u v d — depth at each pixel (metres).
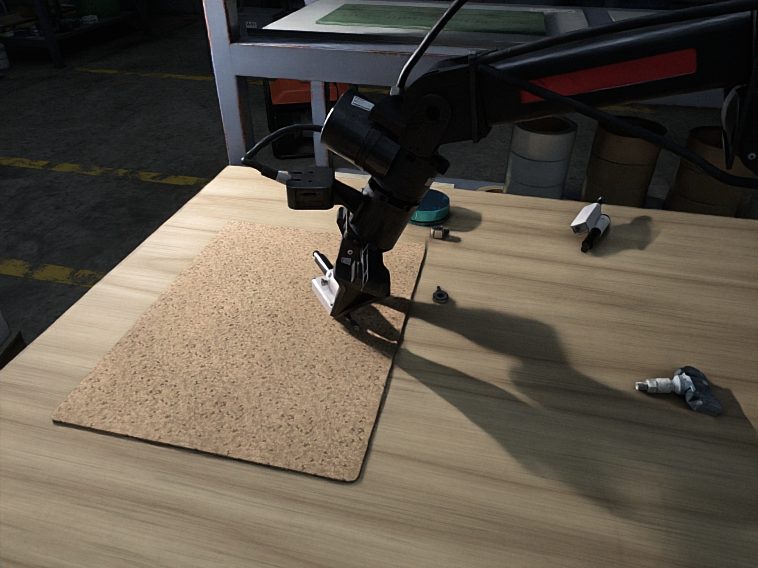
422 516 0.418
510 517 0.418
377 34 0.902
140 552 0.395
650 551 0.397
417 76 0.819
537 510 0.423
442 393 0.522
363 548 0.398
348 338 0.582
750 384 0.533
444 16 0.459
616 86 0.405
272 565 0.388
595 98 0.414
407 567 0.387
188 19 6.407
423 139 0.472
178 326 0.597
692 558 0.393
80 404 0.506
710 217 0.809
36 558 0.391
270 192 0.871
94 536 0.405
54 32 4.753
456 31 0.925
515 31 0.906
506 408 0.507
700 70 0.379
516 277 0.680
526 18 0.997
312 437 0.476
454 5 0.450
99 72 4.553
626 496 0.433
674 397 0.519
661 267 0.700
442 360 0.559
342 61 0.831
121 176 2.885
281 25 0.961
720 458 0.463
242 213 0.814
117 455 0.463
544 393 0.522
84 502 0.427
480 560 0.391
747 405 0.511
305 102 2.943
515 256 0.720
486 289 0.659
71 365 0.551
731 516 0.419
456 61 0.479
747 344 0.580
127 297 0.644
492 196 0.863
